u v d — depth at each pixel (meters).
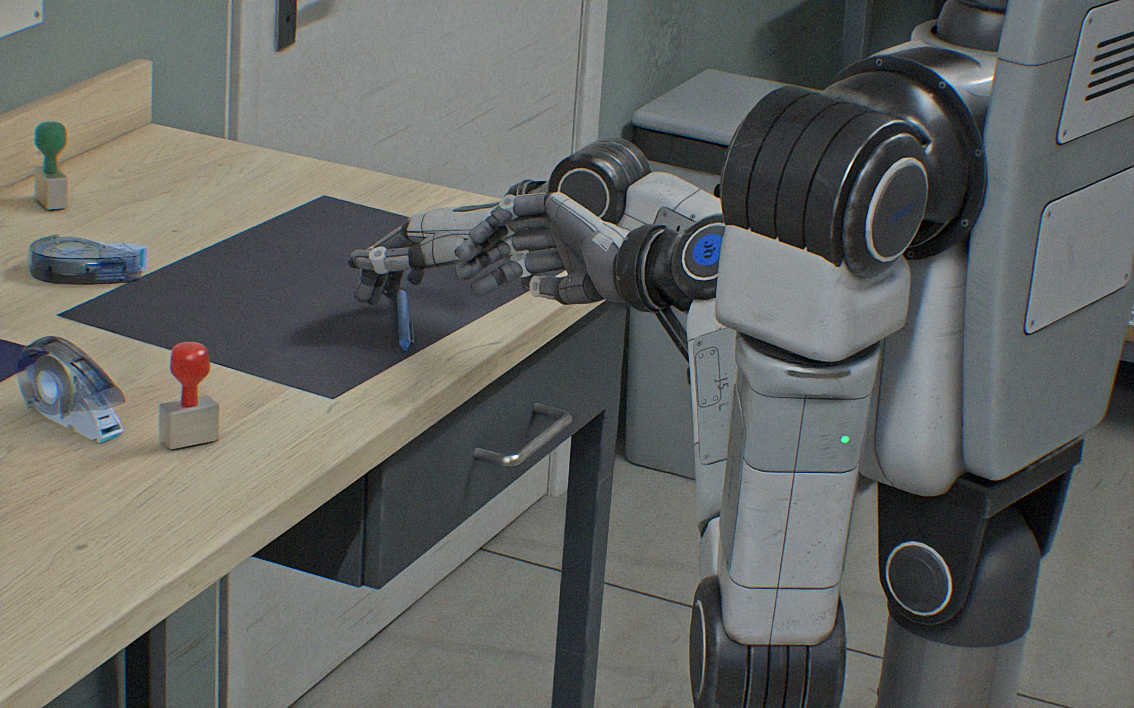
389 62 3.383
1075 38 1.580
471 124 3.647
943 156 1.577
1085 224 1.685
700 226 1.935
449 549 3.901
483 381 2.311
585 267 2.030
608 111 4.077
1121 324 1.782
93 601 1.844
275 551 2.272
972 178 1.607
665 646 3.774
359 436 2.134
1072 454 1.805
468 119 3.635
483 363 2.303
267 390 2.207
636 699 3.627
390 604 3.754
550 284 2.076
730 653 1.704
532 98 3.814
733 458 1.669
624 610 3.868
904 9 4.988
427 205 2.663
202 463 2.067
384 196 2.680
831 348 1.561
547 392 2.482
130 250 2.424
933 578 1.762
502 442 2.411
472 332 2.357
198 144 2.797
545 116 3.871
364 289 2.337
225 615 3.284
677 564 4.017
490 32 3.637
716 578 1.745
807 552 1.666
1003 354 1.654
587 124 3.985
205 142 2.805
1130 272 1.765
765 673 1.707
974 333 1.652
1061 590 4.016
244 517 1.984
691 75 4.369
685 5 4.274
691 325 1.906
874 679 3.722
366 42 3.313
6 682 1.730
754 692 1.712
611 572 3.978
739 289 1.585
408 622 3.789
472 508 2.382
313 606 3.530
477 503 2.390
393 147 3.447
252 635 3.387
